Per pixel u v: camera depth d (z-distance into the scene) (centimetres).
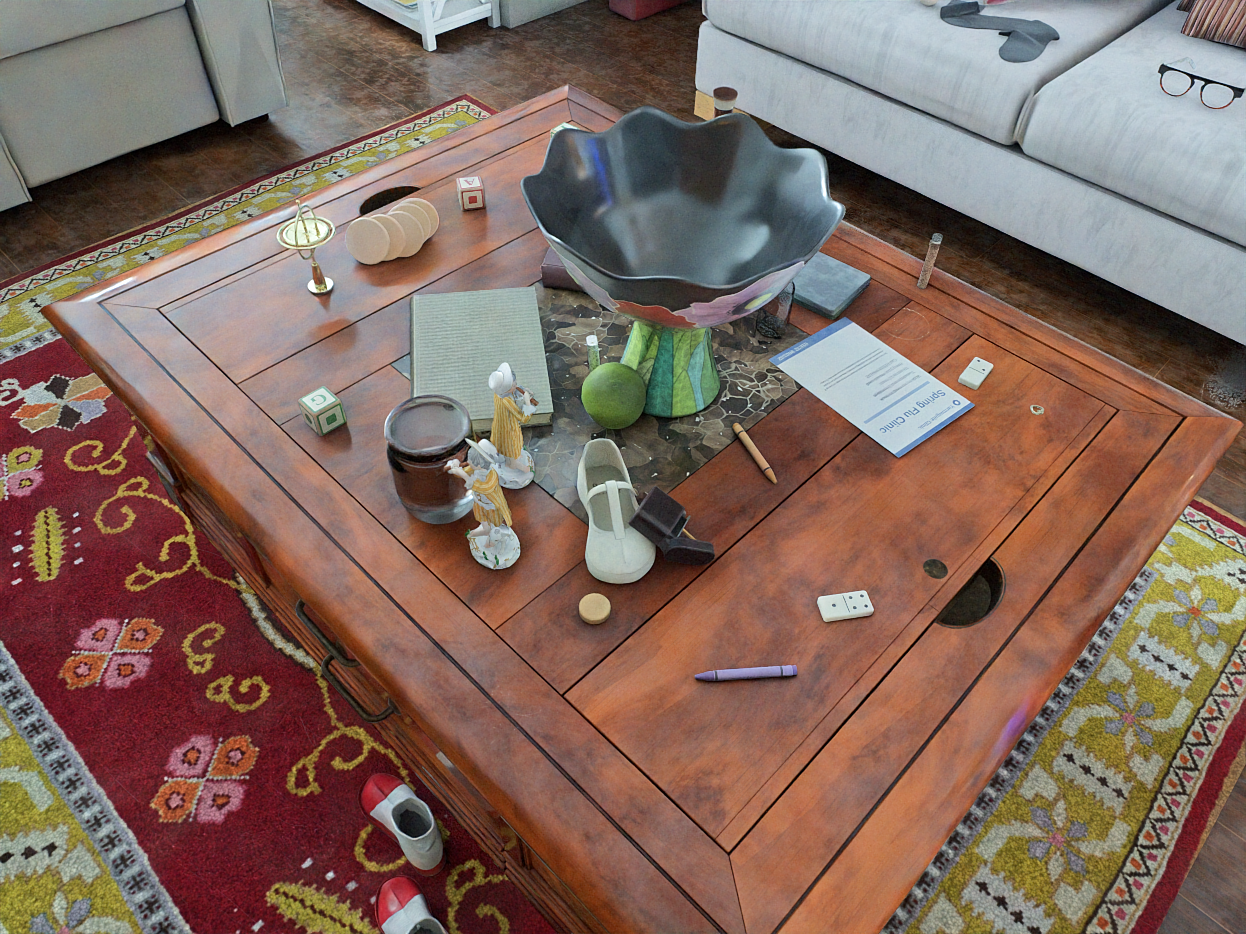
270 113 239.6
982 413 103.8
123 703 125.8
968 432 101.7
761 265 94.8
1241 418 172.8
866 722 77.7
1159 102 156.7
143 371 104.1
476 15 273.0
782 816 72.1
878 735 77.0
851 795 73.4
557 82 256.5
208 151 225.9
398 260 119.8
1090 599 87.0
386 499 92.6
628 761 74.8
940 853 115.7
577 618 83.8
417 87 251.9
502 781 73.5
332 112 241.0
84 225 203.1
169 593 138.1
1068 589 87.7
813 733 76.9
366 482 94.0
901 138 188.3
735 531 91.2
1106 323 191.0
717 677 79.4
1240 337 161.6
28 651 130.7
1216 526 153.5
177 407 100.4
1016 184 175.9
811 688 79.7
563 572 87.2
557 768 74.3
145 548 143.5
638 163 98.2
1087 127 159.8
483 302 111.3
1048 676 81.8
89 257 193.9
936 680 80.7
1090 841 117.3
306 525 90.0
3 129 191.2
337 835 114.8
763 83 205.9
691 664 81.0
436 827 105.8
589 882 68.7
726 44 207.5
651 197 99.6
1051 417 103.7
